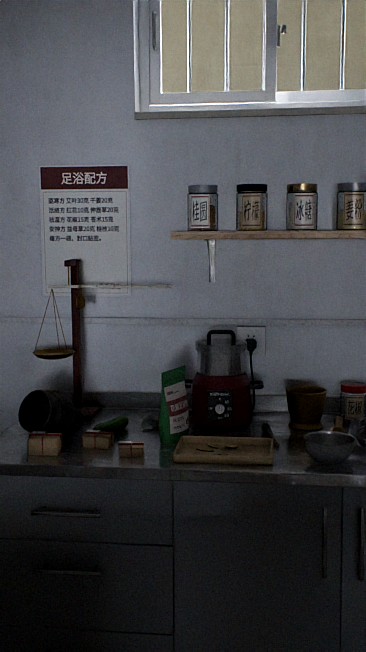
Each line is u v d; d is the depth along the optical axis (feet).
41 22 7.621
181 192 7.665
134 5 7.549
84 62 7.619
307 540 5.992
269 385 7.805
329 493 5.923
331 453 5.990
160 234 7.744
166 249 7.756
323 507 5.809
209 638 6.195
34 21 7.629
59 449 6.371
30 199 7.862
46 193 7.819
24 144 7.797
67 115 7.707
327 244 7.555
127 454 6.271
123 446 6.298
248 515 6.025
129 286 7.263
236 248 7.669
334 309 7.627
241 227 7.220
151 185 7.693
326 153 7.446
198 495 6.054
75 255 7.864
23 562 6.310
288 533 6.004
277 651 6.138
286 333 7.716
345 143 7.413
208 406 7.021
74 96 7.674
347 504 5.917
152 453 6.392
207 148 7.579
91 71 7.622
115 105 7.636
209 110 7.483
